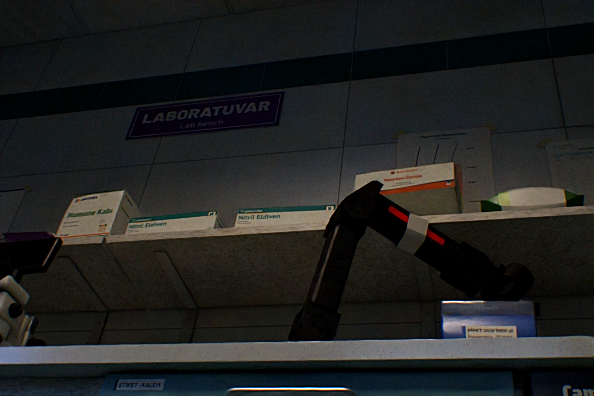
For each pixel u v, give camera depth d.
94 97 2.617
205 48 2.655
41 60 2.882
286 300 1.782
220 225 1.700
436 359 0.920
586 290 1.604
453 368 0.930
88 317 1.928
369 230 1.545
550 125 1.987
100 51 2.819
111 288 1.842
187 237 1.645
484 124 2.046
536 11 2.333
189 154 2.276
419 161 2.012
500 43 2.270
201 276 1.752
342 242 1.300
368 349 0.952
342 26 2.538
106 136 2.443
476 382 0.907
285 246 1.623
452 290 1.666
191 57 2.637
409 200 1.619
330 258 1.268
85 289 1.851
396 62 2.332
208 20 2.779
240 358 0.991
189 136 2.335
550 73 2.124
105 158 2.365
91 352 1.060
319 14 2.623
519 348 0.902
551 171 1.875
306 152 2.152
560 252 1.520
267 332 1.759
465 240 1.530
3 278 1.534
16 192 2.355
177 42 2.728
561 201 1.477
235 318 1.810
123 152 2.363
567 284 1.596
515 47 2.240
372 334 1.684
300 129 2.227
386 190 1.622
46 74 2.802
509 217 1.464
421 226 1.387
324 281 1.234
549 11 2.317
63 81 2.739
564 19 2.272
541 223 1.461
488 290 1.376
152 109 2.475
